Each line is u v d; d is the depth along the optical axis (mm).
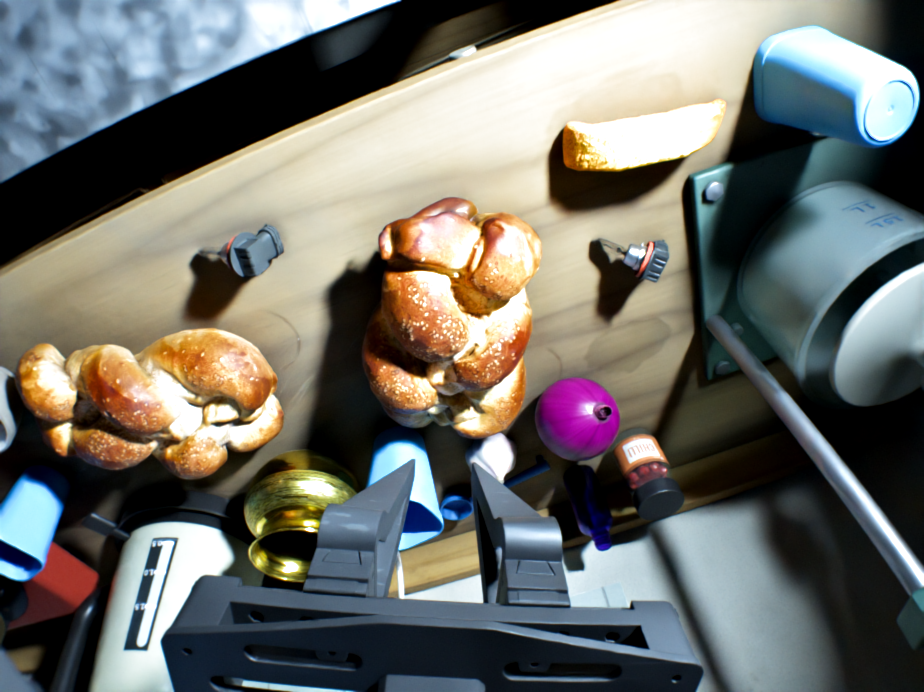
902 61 355
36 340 417
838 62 289
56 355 397
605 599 538
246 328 435
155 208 367
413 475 243
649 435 553
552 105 357
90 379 378
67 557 558
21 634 708
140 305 411
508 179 385
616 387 523
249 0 406
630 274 446
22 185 1072
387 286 371
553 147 374
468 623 132
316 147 356
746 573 512
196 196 366
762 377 401
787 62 322
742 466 581
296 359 460
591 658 135
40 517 460
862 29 339
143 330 425
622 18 327
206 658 136
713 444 595
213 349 395
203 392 404
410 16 987
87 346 427
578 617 152
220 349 397
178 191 362
